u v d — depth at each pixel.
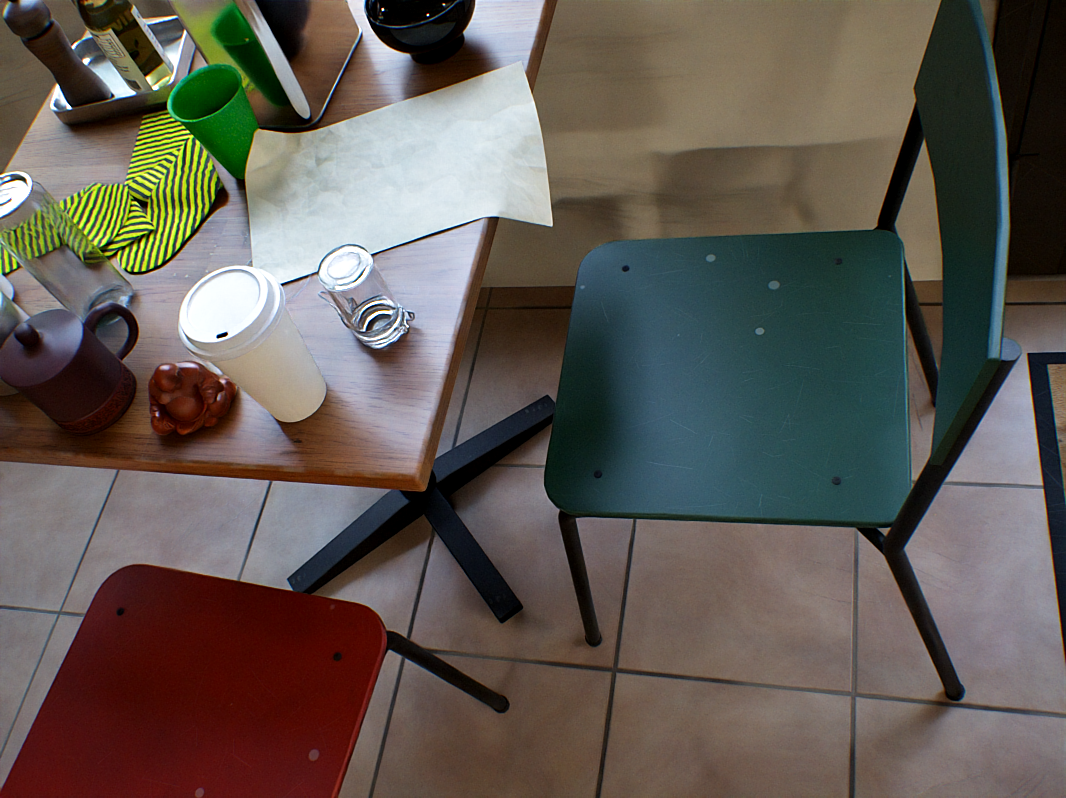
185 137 1.205
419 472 0.882
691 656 1.497
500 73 1.123
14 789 1.151
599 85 1.492
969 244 0.883
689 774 1.413
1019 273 1.675
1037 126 1.417
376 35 1.130
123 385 0.995
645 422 1.192
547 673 1.539
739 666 1.472
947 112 0.991
